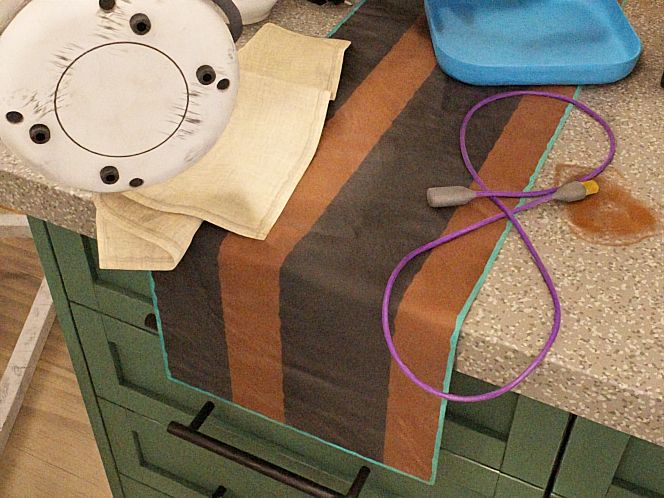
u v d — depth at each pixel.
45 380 1.638
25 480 1.477
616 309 0.536
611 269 0.563
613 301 0.542
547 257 0.571
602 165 0.641
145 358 0.814
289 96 0.670
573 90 0.724
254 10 0.787
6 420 1.406
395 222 0.595
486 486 0.683
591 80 0.717
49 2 0.299
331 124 0.683
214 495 0.882
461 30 0.795
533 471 0.643
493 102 0.710
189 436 0.764
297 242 0.574
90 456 1.513
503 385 0.537
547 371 0.512
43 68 0.309
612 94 0.722
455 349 0.536
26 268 1.865
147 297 0.745
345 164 0.643
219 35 0.329
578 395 0.513
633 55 0.745
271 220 0.591
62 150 0.333
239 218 0.587
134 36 0.314
